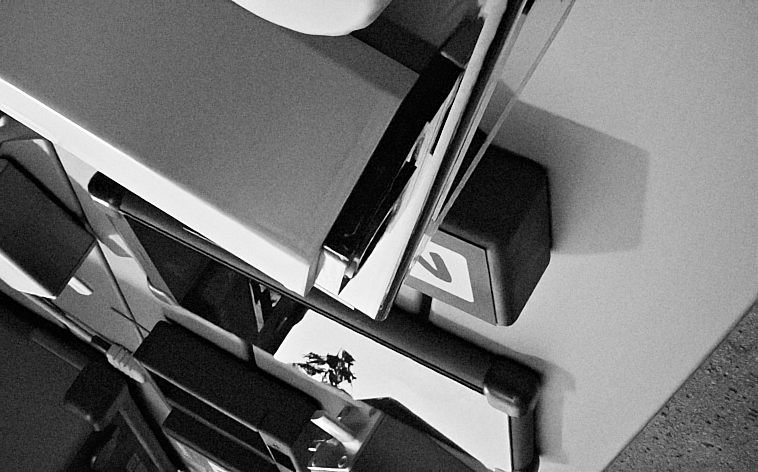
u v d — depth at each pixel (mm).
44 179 438
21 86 110
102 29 108
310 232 107
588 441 353
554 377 323
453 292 251
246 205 108
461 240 227
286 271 112
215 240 116
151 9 106
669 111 193
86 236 455
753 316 1758
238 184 108
